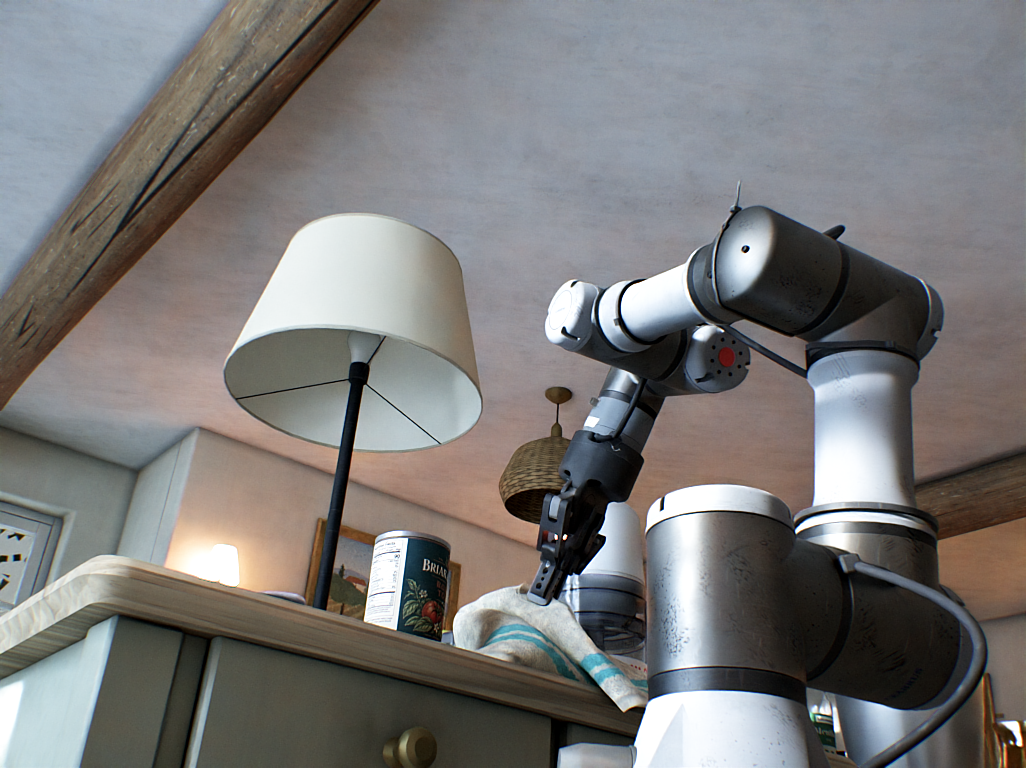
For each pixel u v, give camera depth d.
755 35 2.256
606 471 0.962
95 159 2.777
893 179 2.629
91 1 2.299
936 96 2.374
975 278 2.970
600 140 2.574
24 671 0.810
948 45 2.242
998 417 3.676
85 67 2.479
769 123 2.486
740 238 0.694
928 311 0.736
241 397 1.766
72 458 4.488
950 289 3.025
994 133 2.462
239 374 1.764
